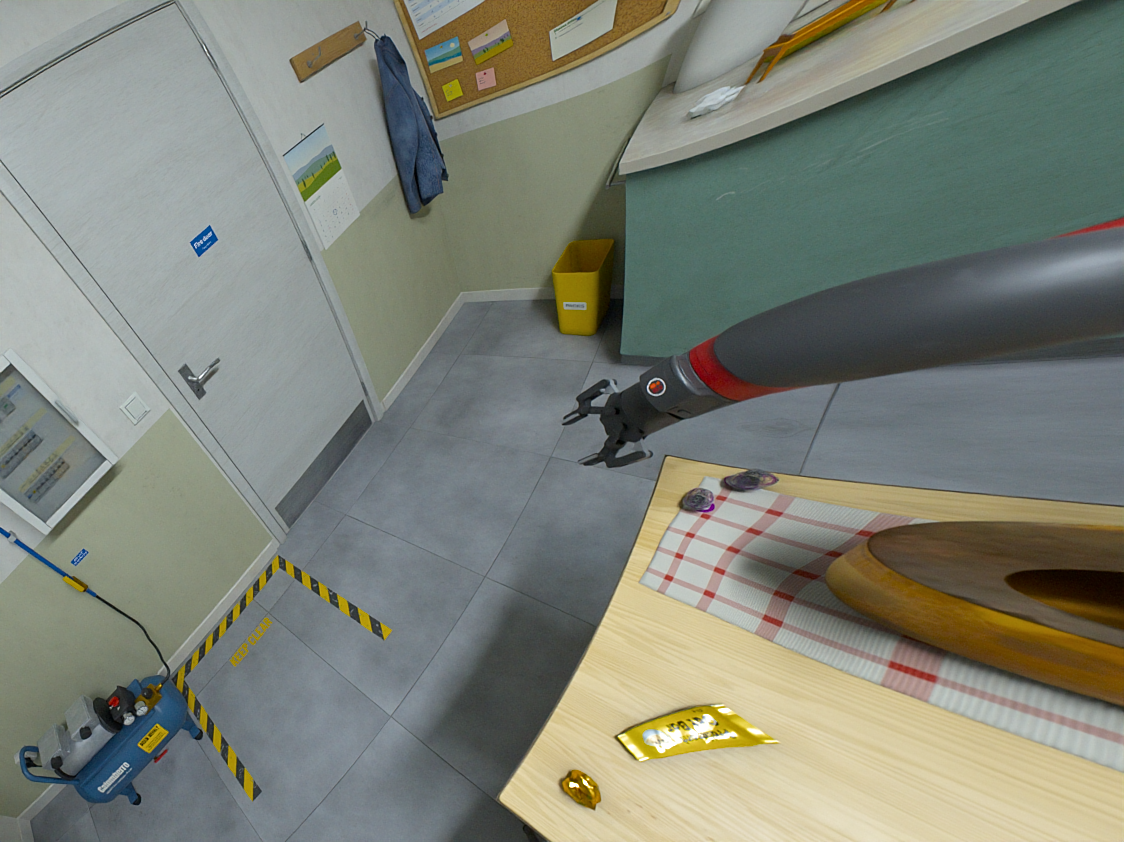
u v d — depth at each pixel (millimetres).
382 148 1491
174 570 1499
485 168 1489
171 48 996
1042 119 577
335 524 1663
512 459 1331
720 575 377
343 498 1731
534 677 876
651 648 384
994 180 607
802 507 371
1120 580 286
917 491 348
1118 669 252
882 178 629
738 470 424
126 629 1460
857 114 606
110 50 925
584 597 910
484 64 1174
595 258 1347
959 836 262
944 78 575
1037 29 549
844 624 316
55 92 898
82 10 858
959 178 612
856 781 278
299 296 1462
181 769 1309
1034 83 566
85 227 1030
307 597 1507
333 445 1788
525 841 654
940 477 662
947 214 632
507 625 1008
